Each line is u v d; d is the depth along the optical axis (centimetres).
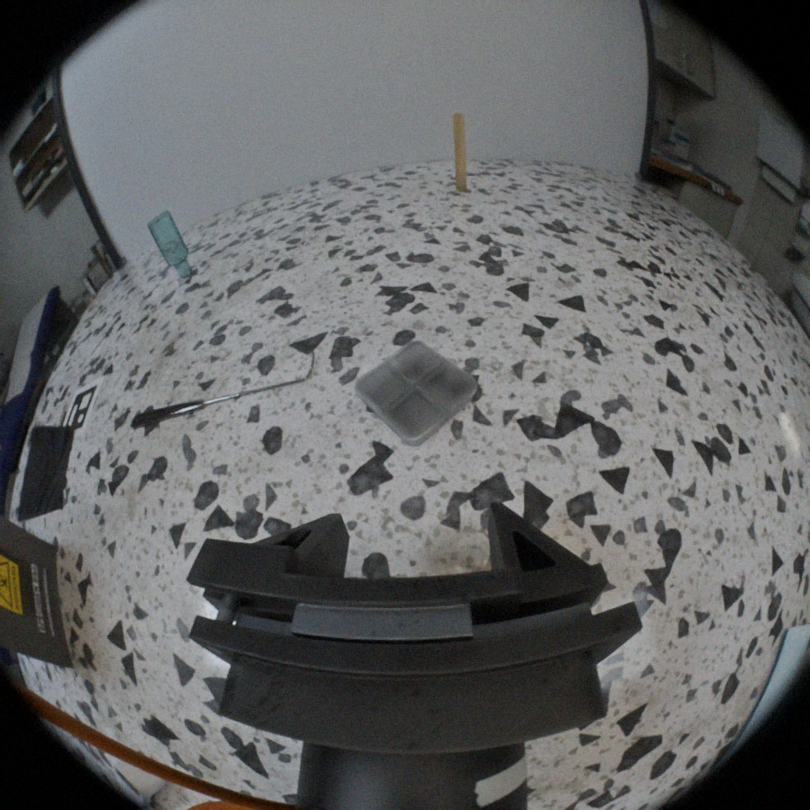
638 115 44.1
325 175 60.8
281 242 42.1
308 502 19.9
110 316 41.8
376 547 17.9
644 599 13.3
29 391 72.8
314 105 45.5
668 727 6.1
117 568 16.8
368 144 56.2
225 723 10.4
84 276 82.6
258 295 34.2
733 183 61.7
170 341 32.2
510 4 22.5
